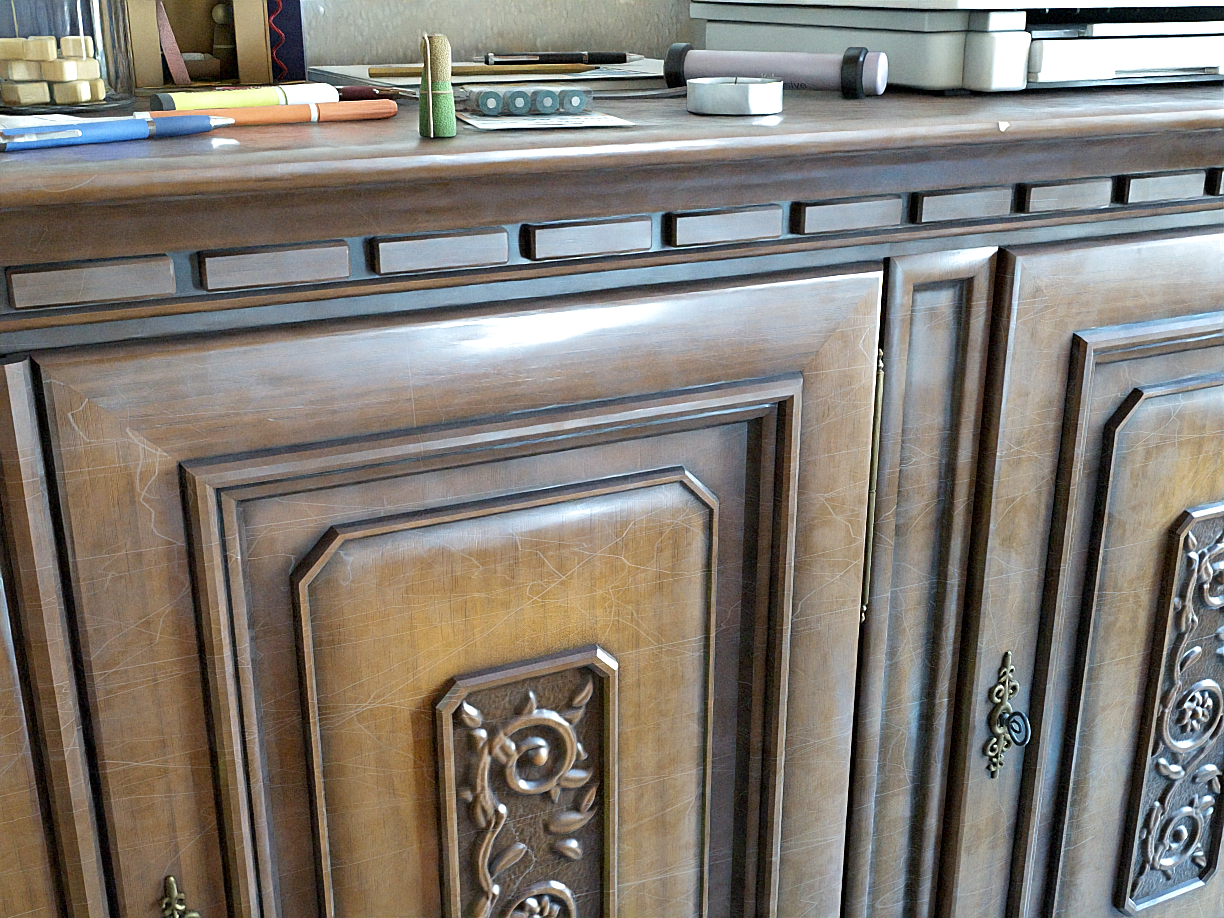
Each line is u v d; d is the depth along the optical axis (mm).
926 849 1085
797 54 923
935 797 1071
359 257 725
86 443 688
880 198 854
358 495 777
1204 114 873
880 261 899
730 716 953
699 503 877
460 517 801
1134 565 1085
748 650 935
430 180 669
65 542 700
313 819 822
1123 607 1094
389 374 750
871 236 867
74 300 658
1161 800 1190
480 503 809
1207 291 1022
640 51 1246
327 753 810
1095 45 937
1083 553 1065
